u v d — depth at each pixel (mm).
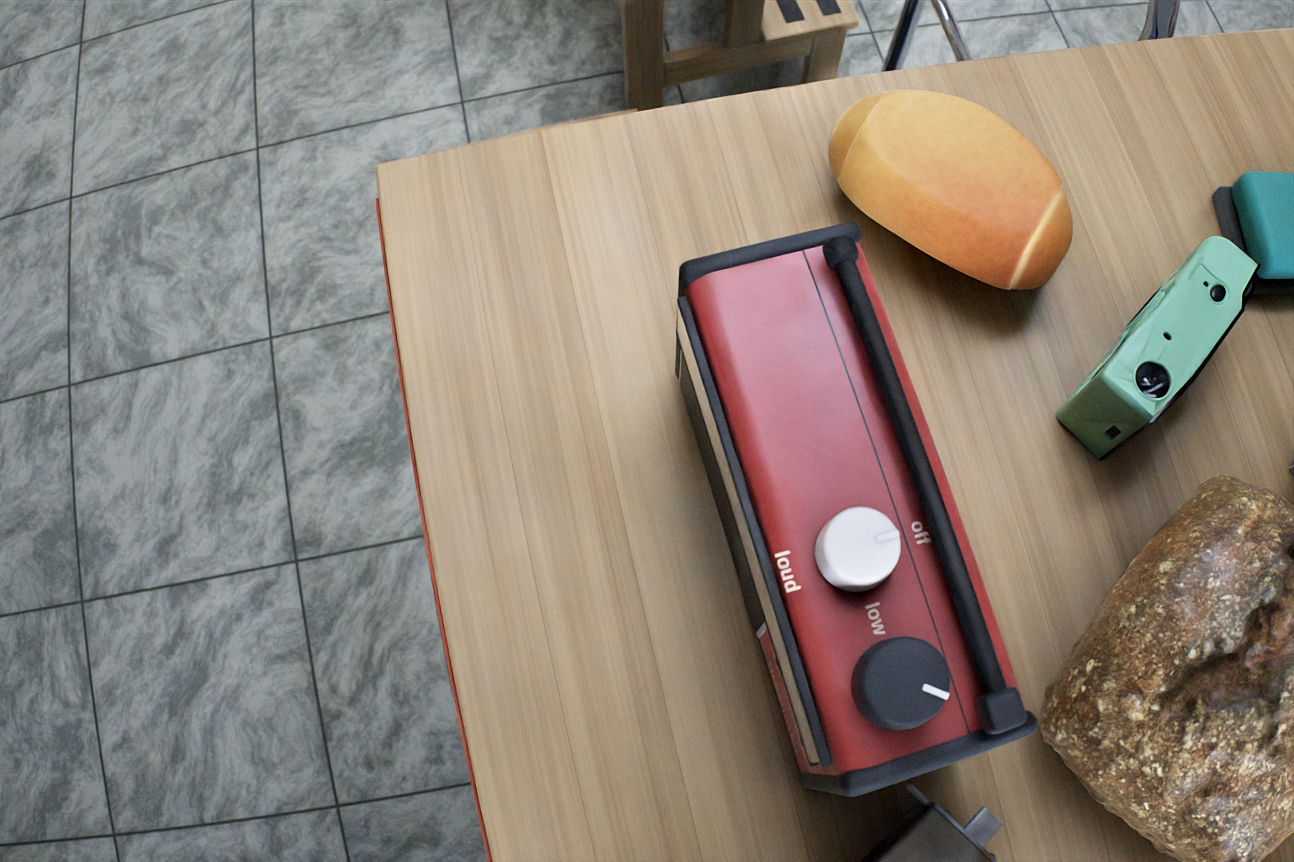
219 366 1477
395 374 1479
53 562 1372
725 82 1653
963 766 456
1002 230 478
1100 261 541
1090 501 498
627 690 465
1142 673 407
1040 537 492
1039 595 482
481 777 450
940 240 493
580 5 1698
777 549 371
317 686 1334
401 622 1366
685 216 542
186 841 1255
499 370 512
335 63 1653
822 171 553
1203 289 470
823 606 362
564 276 529
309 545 1396
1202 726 387
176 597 1365
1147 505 498
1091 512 496
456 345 516
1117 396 454
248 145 1600
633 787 450
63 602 1354
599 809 447
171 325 1496
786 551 367
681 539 488
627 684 465
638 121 560
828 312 398
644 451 501
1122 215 551
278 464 1432
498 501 491
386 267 532
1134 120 572
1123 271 539
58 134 1606
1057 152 562
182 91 1634
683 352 429
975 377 517
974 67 579
